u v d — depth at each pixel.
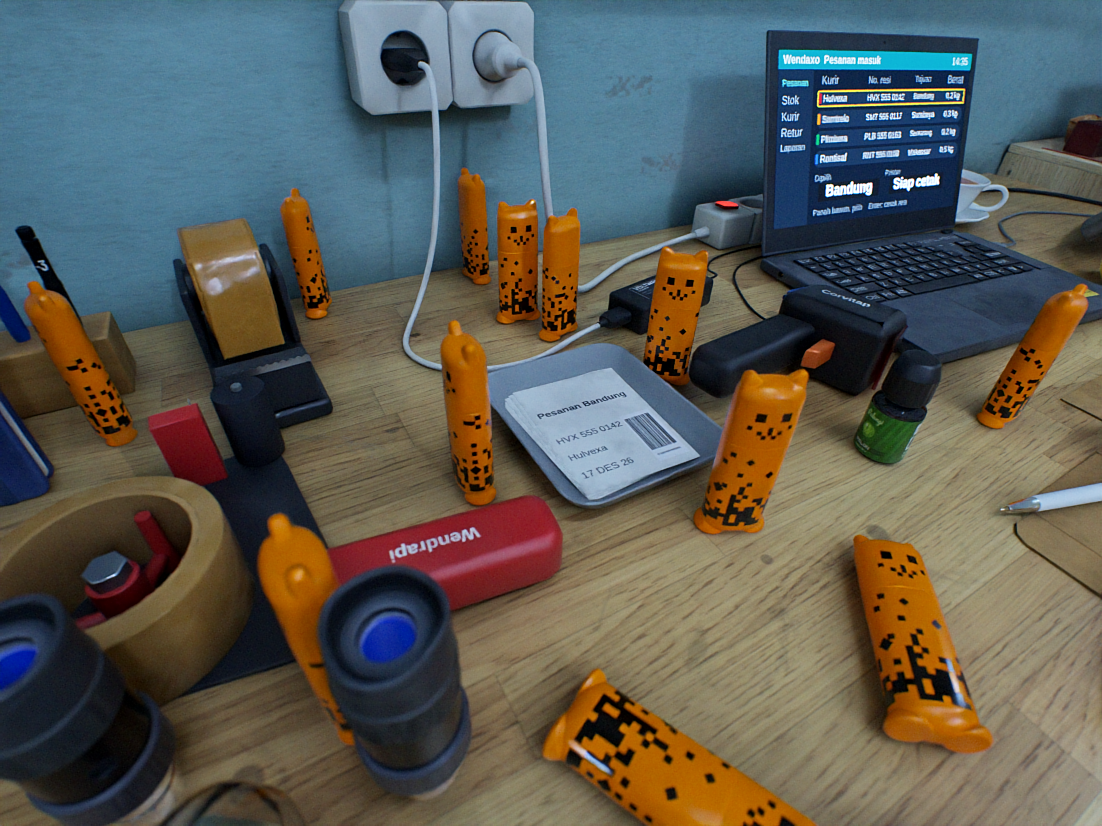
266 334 0.423
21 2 0.350
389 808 0.212
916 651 0.244
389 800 0.214
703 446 0.375
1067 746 0.234
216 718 0.235
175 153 0.437
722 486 0.301
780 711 0.245
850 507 0.344
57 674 0.149
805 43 0.554
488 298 0.553
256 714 0.237
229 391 0.330
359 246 0.549
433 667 0.156
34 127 0.387
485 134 0.549
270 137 0.463
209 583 0.237
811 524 0.332
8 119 0.377
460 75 0.472
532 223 0.462
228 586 0.251
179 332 0.487
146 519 0.266
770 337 0.411
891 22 0.722
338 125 0.483
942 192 0.689
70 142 0.401
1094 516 0.340
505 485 0.351
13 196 0.401
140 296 0.479
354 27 0.417
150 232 0.457
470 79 0.477
